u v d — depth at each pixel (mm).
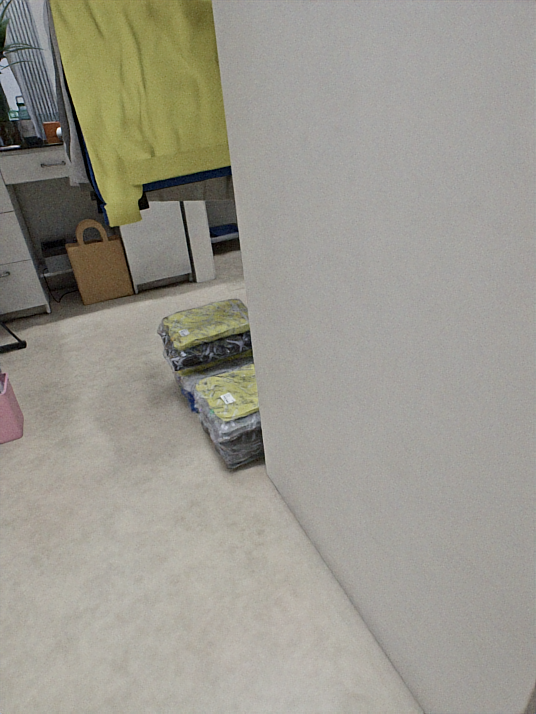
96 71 1006
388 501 719
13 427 1601
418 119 445
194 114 1136
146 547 1177
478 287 435
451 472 552
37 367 2098
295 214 736
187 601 1038
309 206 687
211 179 1384
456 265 453
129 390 1855
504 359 430
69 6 937
